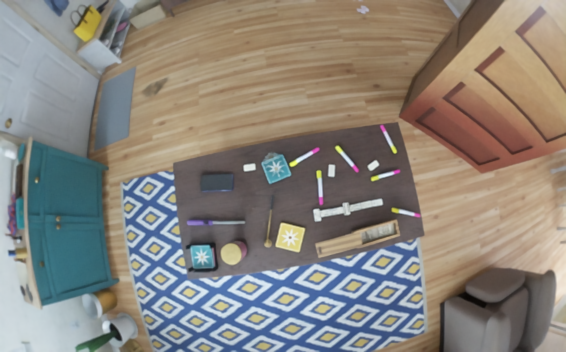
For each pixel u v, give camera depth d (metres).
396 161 0.900
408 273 1.245
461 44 0.682
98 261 1.089
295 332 1.205
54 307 0.721
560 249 1.185
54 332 0.614
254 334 1.205
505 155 0.994
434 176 1.339
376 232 0.838
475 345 0.754
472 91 0.829
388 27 1.534
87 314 0.978
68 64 1.055
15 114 0.568
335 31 1.523
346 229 0.863
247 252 0.856
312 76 1.457
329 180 0.893
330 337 1.195
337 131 0.923
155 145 1.405
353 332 1.196
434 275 1.241
